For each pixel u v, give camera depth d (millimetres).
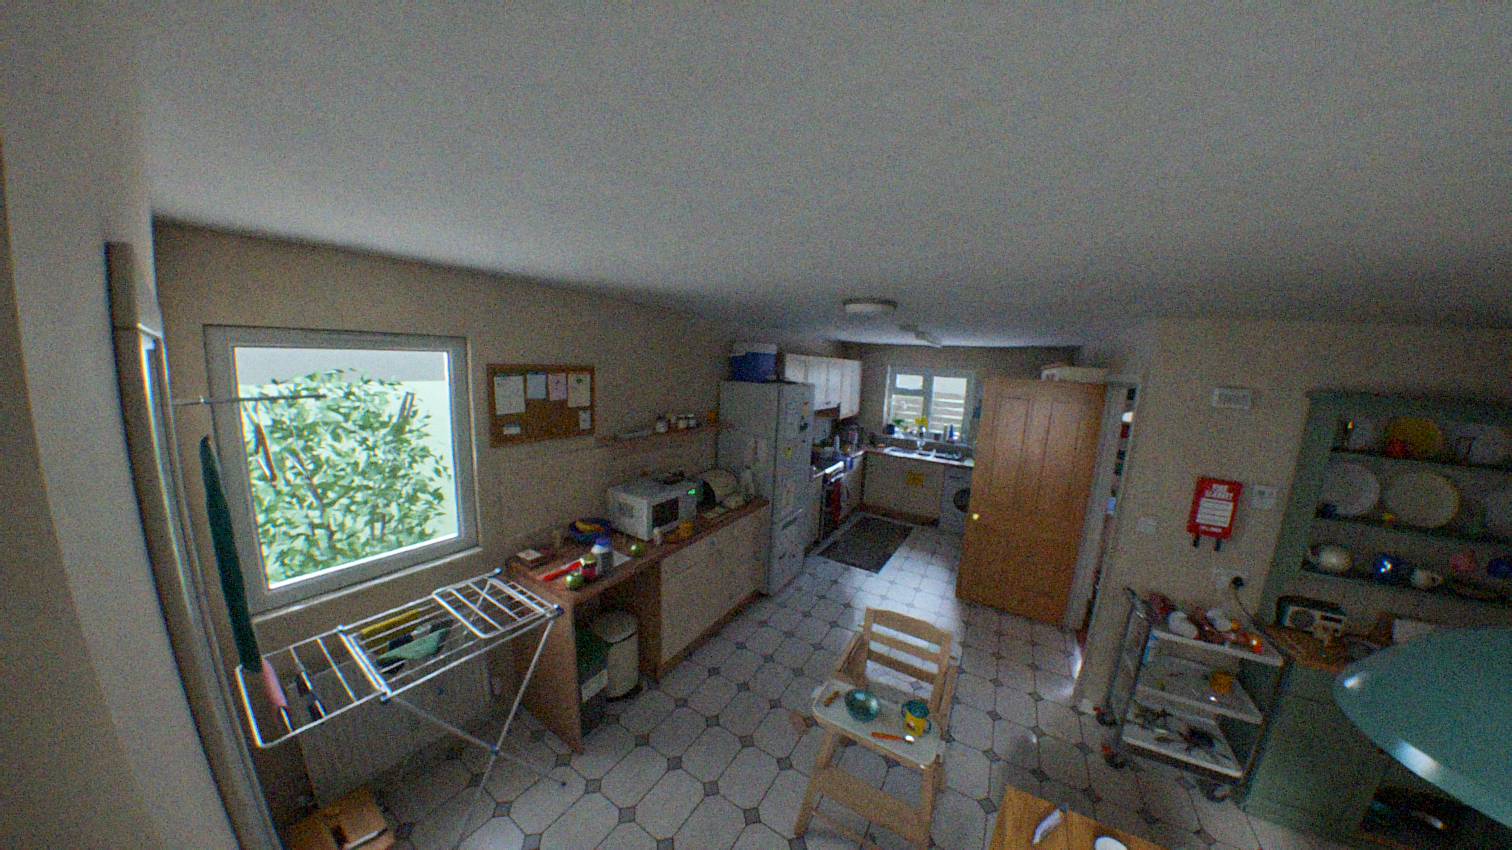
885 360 5923
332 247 1384
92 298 173
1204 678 1936
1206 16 344
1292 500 1787
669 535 2457
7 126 77
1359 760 1470
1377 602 1653
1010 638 3079
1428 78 350
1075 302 1854
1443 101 374
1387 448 1530
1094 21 373
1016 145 618
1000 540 3412
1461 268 841
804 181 804
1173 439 2049
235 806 293
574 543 2380
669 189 871
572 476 2433
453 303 1790
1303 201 669
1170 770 1952
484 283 1892
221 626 1241
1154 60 411
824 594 3630
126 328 235
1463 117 389
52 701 89
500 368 1997
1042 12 371
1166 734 1962
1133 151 596
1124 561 2210
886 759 2053
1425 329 1509
